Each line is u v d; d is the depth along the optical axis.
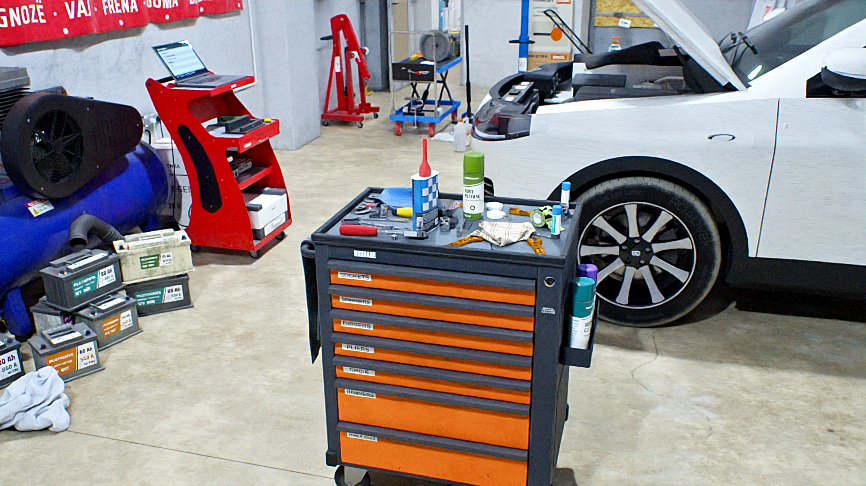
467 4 9.697
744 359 3.398
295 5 6.675
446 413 2.270
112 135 3.946
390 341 2.224
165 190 4.491
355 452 2.414
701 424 2.939
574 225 2.231
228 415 3.012
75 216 3.791
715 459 2.739
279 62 6.662
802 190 3.252
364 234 2.194
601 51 10.662
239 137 4.188
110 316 3.511
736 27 10.151
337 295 2.227
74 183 3.711
